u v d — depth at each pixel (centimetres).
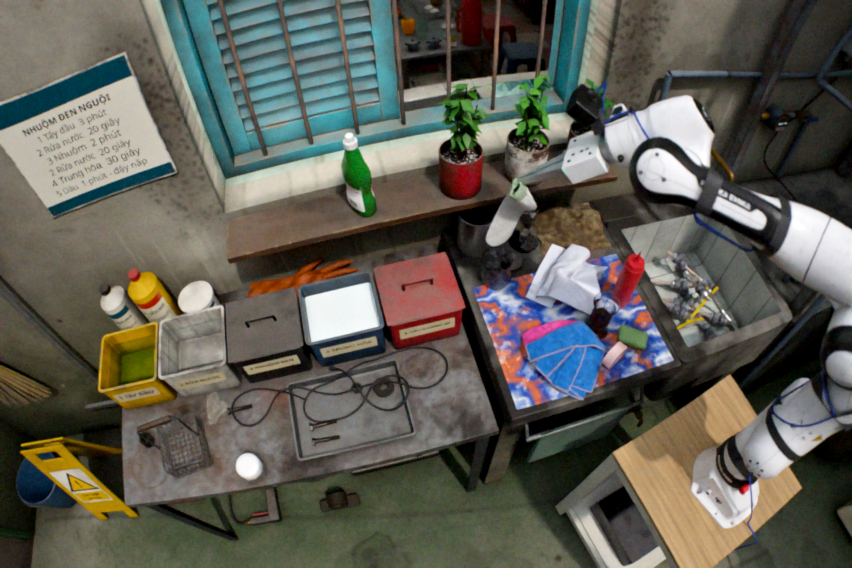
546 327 121.6
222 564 165.2
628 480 110.4
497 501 178.2
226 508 178.2
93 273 121.2
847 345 51.5
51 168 90.0
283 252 137.4
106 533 168.7
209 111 108.6
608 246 141.0
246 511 177.8
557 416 172.2
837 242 52.2
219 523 174.6
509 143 115.6
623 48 106.5
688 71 111.5
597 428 131.9
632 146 75.8
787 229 55.3
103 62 76.4
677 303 152.5
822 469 169.1
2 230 97.5
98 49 74.2
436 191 123.2
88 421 186.4
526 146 118.6
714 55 111.6
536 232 144.8
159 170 102.5
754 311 139.5
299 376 127.7
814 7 101.4
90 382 162.9
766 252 59.6
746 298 142.6
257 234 118.1
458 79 305.0
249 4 93.7
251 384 126.8
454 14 287.2
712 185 60.3
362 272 127.8
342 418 120.5
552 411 117.0
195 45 97.4
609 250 140.3
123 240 115.9
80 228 107.5
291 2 97.5
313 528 174.3
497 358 123.0
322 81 116.2
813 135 149.2
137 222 112.9
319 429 119.5
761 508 101.0
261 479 111.6
